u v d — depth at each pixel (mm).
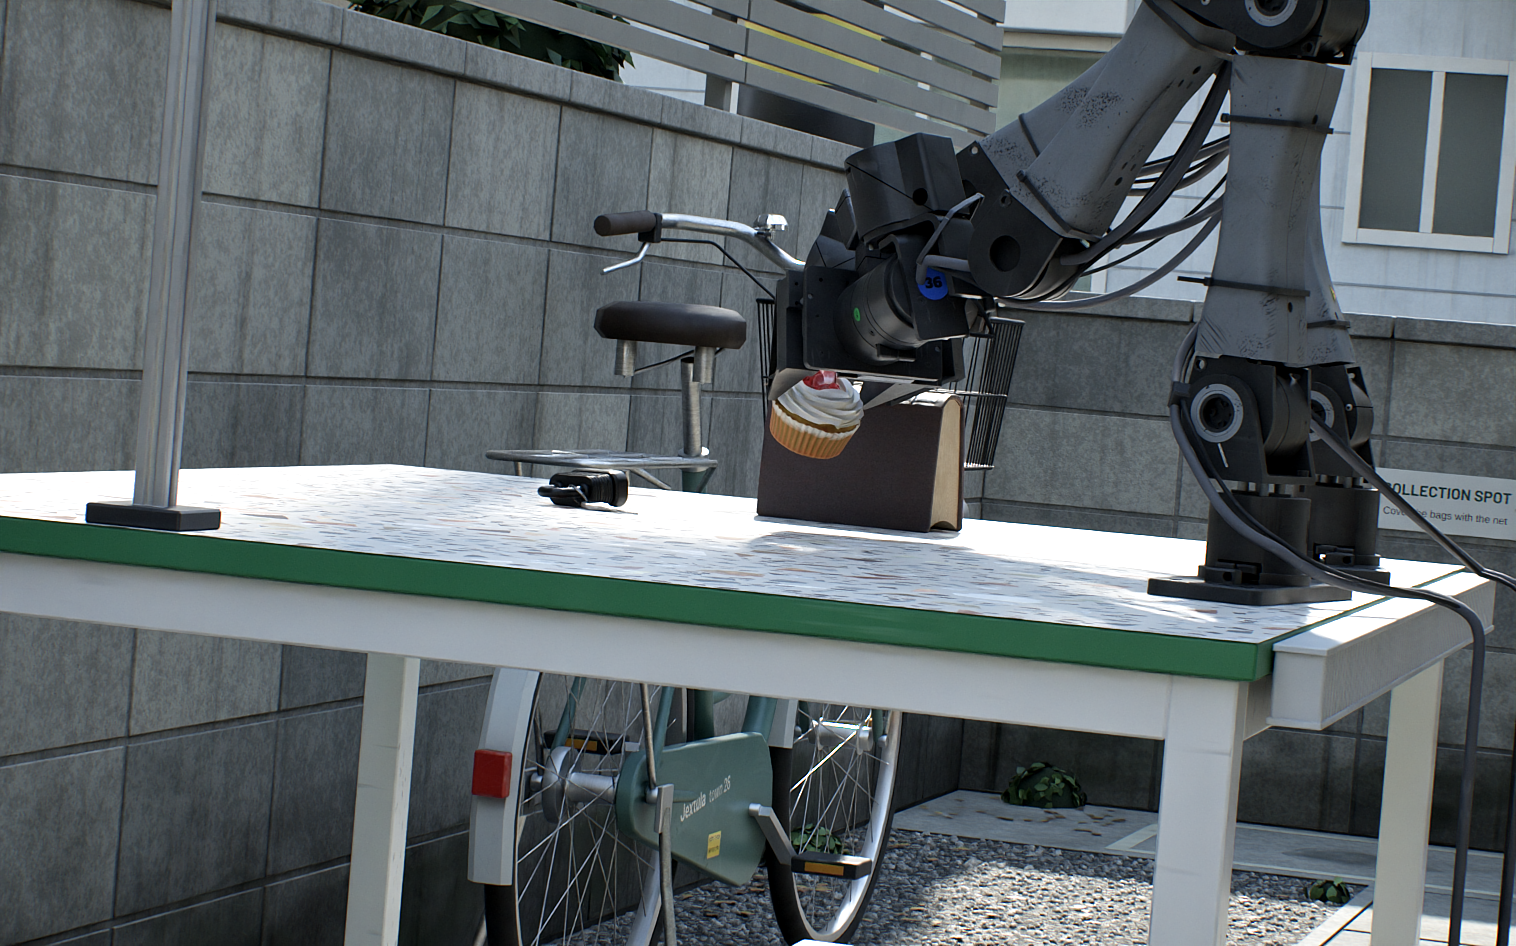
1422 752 3113
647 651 2126
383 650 2168
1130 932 6147
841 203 2685
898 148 2581
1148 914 6359
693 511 2984
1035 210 2512
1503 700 7609
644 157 5678
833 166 6612
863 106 6911
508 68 5078
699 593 2108
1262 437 2421
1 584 2231
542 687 5452
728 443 6202
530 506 2848
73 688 4050
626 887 5895
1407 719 3116
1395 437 7675
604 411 5604
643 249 5336
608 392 5625
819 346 2644
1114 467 7834
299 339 4533
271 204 4432
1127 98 2476
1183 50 2457
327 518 2467
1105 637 2047
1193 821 2045
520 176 5191
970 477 7809
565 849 5604
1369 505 2796
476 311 5077
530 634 2145
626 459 4450
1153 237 2544
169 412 2225
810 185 6527
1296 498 2438
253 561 2178
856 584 2240
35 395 3911
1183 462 7794
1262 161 2423
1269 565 2418
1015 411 7894
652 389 5819
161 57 4120
